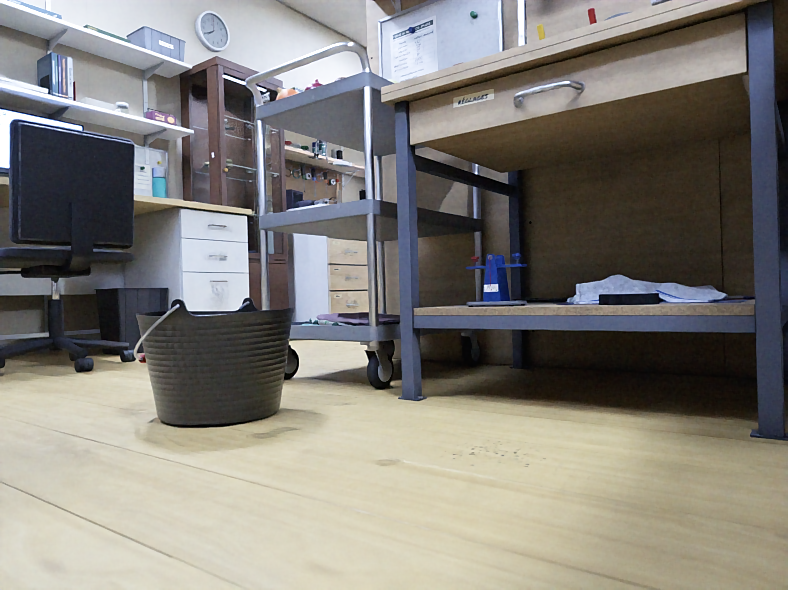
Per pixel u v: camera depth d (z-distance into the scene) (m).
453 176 1.541
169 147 3.581
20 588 0.512
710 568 0.513
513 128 1.262
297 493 0.738
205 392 1.116
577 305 1.194
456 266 2.071
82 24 3.169
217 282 3.027
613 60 1.082
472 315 1.269
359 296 3.969
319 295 3.790
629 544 0.565
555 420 1.113
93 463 0.902
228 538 0.605
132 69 3.397
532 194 1.894
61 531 0.638
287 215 1.657
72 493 0.762
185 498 0.731
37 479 0.827
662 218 1.659
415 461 0.865
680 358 1.637
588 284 1.326
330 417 1.197
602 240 1.761
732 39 0.966
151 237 3.020
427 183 2.139
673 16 0.991
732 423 1.050
